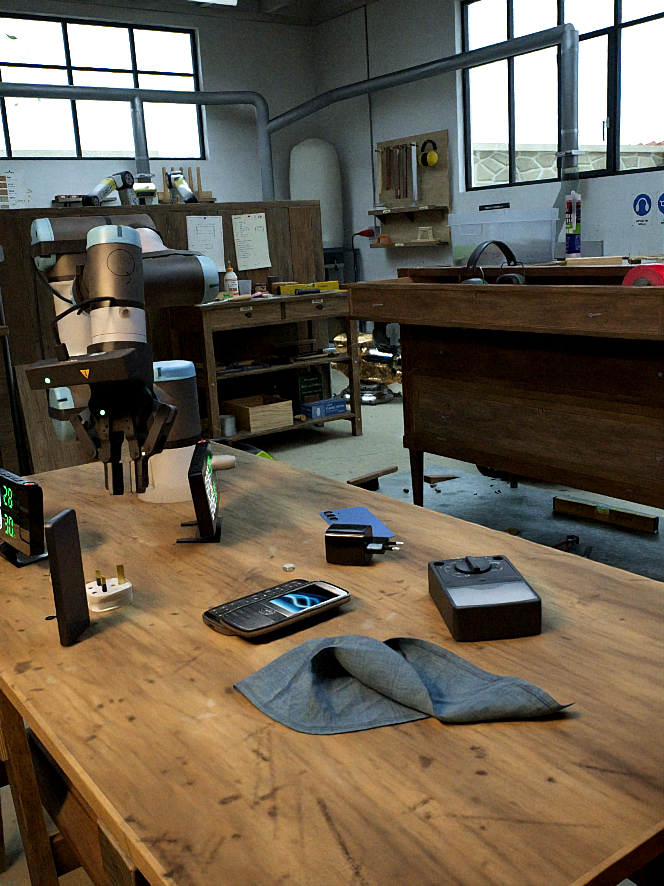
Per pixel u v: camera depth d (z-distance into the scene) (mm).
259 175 7460
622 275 2321
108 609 963
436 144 6528
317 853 564
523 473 2741
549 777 628
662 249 5210
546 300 2211
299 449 4684
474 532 1145
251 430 4540
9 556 1130
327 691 741
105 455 1023
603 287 2060
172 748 692
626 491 2434
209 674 808
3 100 6261
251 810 611
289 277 5058
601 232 5536
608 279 2613
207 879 547
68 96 6279
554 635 844
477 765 647
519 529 3036
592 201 5550
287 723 715
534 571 1004
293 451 4647
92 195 4990
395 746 677
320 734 698
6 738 1259
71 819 1305
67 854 1301
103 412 1019
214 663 829
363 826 587
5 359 4211
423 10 6448
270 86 7395
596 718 699
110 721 737
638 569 2628
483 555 1062
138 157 6646
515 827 578
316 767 656
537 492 3445
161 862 564
